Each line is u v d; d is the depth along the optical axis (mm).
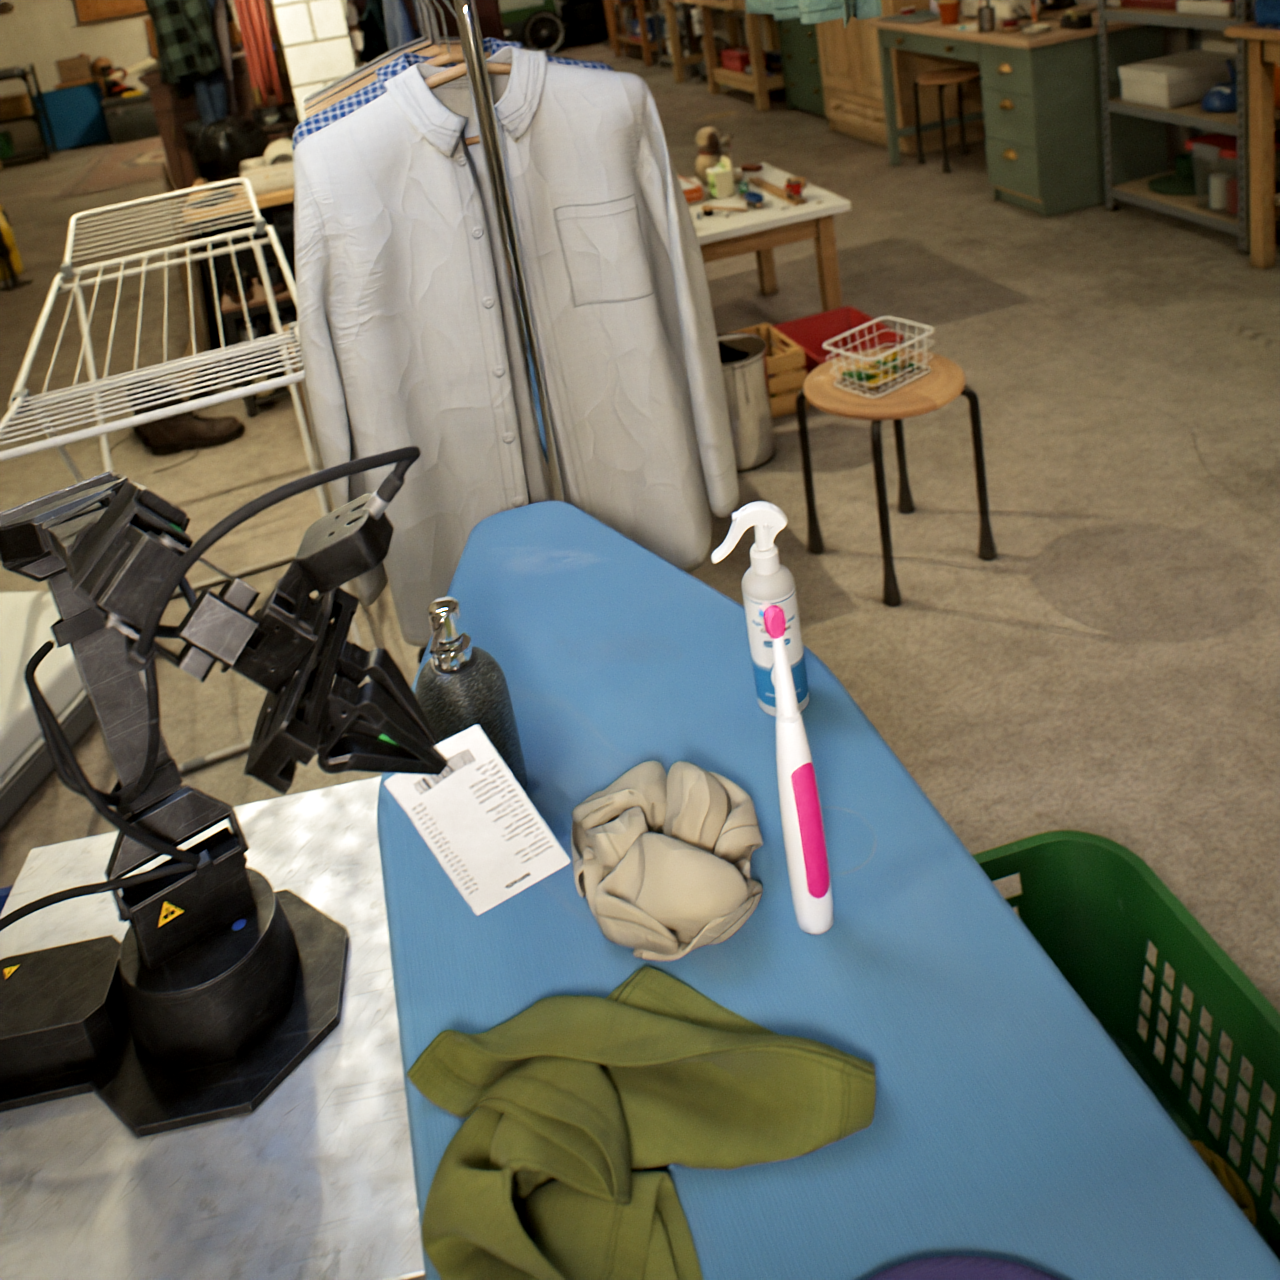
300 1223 810
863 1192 654
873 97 6665
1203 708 2208
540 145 1535
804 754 781
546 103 1525
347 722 694
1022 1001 745
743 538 3024
